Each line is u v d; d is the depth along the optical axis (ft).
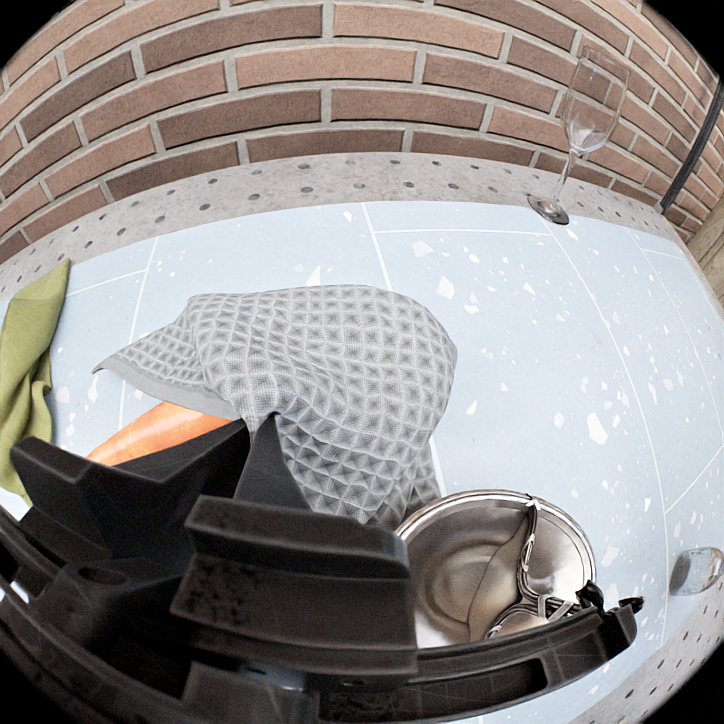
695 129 0.668
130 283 0.721
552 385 0.646
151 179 1.085
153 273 0.737
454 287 0.751
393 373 0.477
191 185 0.939
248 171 0.971
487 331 0.699
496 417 0.607
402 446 0.442
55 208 0.945
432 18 0.629
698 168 0.966
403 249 0.799
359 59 0.812
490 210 0.922
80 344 0.628
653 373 0.681
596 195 1.148
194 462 0.227
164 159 1.021
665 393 0.652
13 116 0.339
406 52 0.788
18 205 0.771
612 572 0.436
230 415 0.478
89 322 0.660
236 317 0.454
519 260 0.820
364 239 0.809
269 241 0.793
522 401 0.625
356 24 0.660
